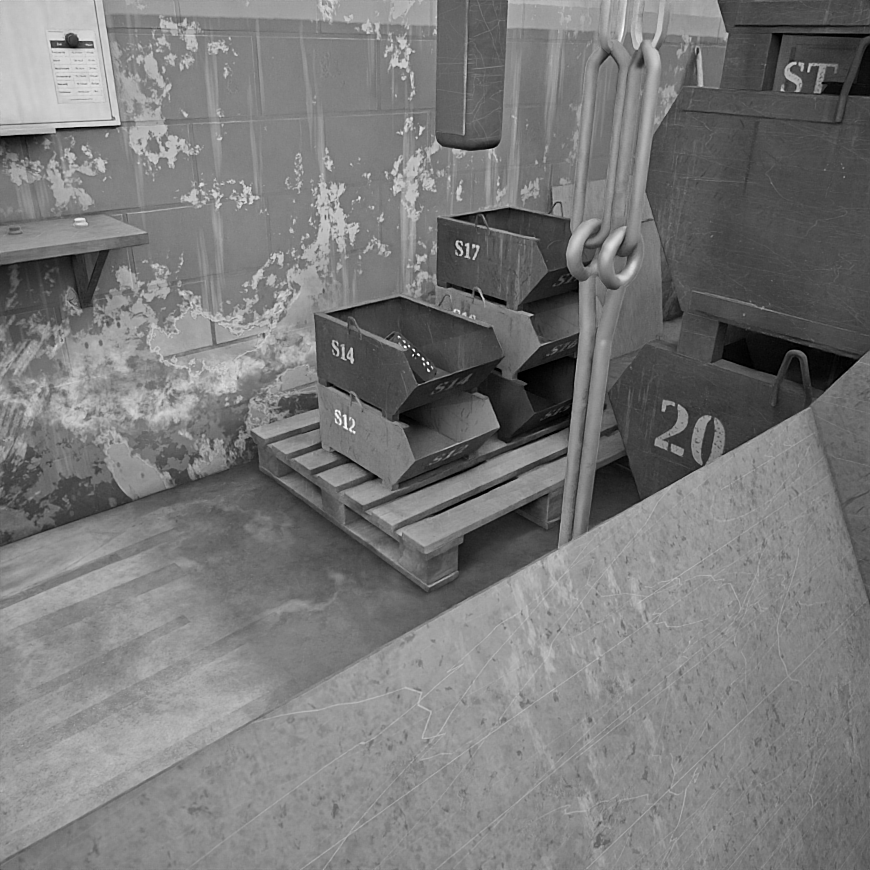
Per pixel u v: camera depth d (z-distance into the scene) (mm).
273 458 2346
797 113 1484
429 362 2099
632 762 421
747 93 1543
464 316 2096
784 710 508
